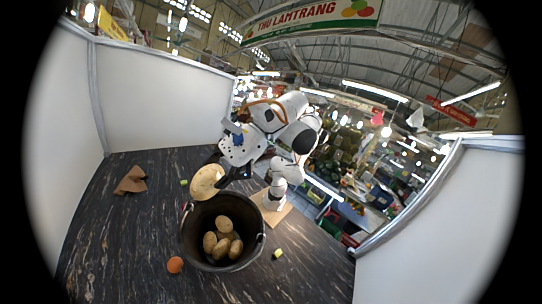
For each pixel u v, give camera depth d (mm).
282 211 726
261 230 333
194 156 961
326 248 537
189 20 2729
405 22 1378
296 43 4926
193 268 287
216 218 434
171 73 650
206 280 270
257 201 742
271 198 673
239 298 251
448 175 204
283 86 4805
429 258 140
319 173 1494
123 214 294
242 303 238
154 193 478
